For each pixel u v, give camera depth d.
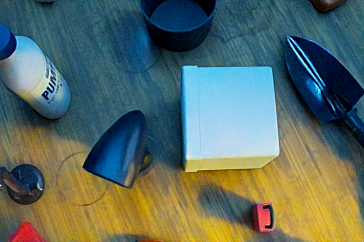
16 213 0.594
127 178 0.451
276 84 0.633
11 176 0.528
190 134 0.493
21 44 0.474
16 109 0.634
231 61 0.644
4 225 0.589
